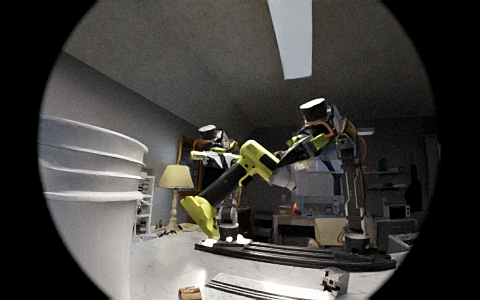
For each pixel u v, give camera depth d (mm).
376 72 1767
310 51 1039
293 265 624
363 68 1731
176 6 1164
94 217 209
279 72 1920
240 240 792
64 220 175
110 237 230
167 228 1600
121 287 239
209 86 2097
